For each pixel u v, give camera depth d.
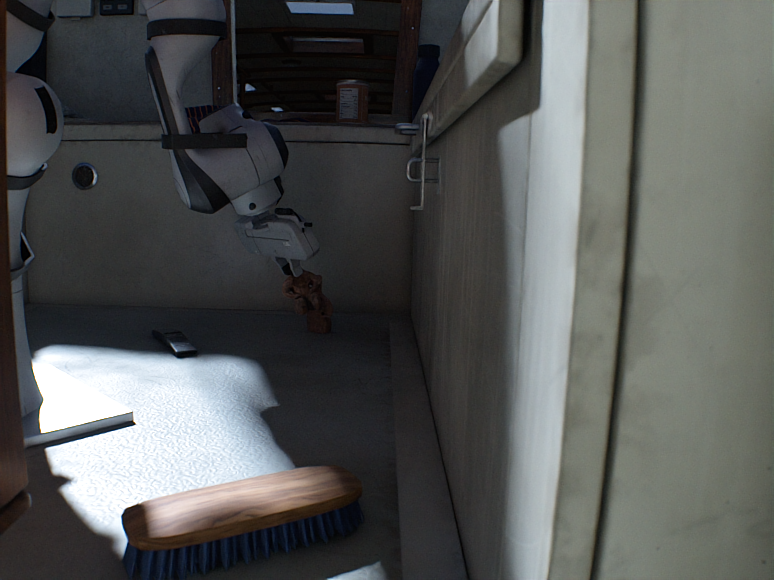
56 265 1.418
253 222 1.141
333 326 1.296
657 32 0.216
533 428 0.290
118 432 0.701
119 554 0.463
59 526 0.495
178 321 1.289
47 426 0.671
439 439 0.719
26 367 0.714
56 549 0.462
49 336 1.118
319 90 5.835
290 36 3.966
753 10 0.216
